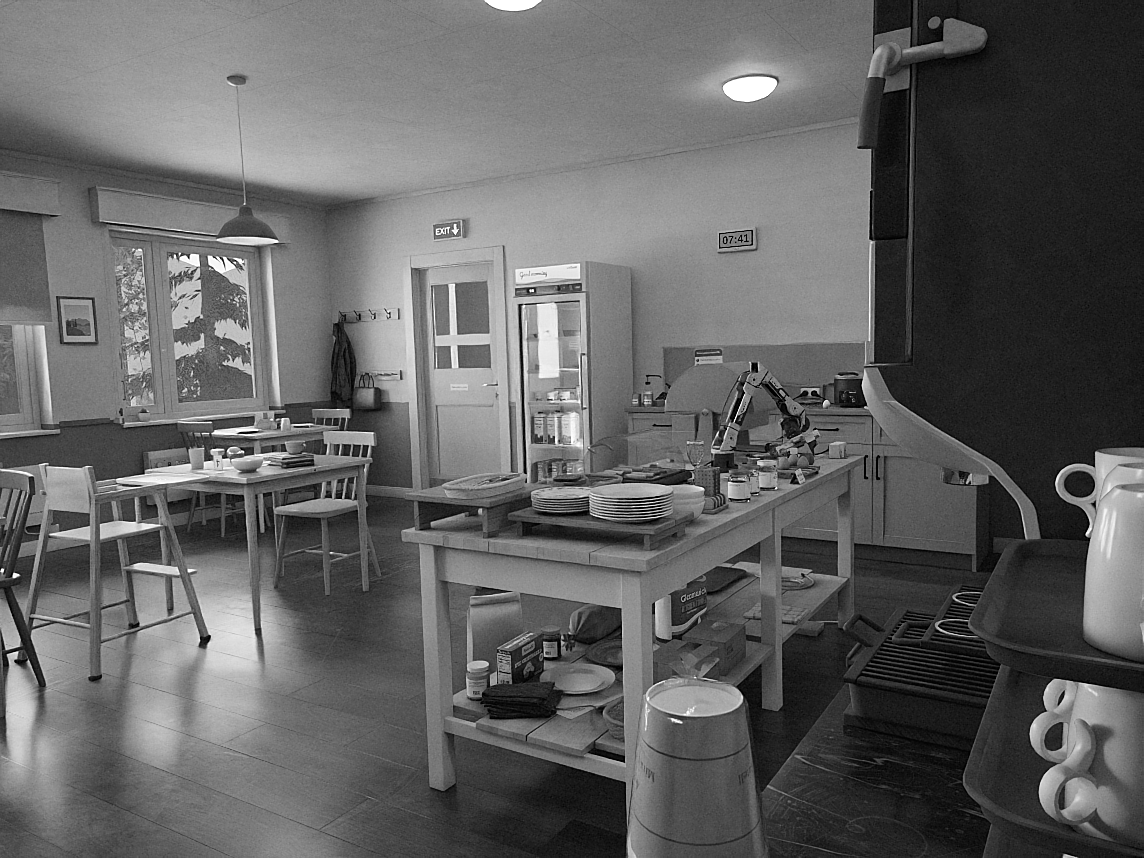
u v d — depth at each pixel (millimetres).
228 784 2609
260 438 6283
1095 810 497
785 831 708
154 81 4356
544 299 5919
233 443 6447
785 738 2799
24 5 3437
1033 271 755
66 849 2301
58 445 6011
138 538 6321
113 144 5578
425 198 7305
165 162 6093
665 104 4953
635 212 6256
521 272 6000
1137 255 715
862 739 868
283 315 7579
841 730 889
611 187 6342
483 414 7305
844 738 871
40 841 2345
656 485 2285
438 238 7216
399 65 4180
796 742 2770
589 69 4308
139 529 3798
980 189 771
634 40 3930
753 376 3493
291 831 2339
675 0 3501
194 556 5676
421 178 6804
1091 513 698
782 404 3632
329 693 3281
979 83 764
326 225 7966
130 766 2751
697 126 5459
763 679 3018
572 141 5747
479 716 2495
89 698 3322
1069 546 745
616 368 6122
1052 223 745
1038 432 765
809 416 5141
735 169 5824
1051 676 491
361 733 2924
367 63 4143
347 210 7808
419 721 3004
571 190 6528
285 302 7594
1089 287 735
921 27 785
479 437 7352
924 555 4930
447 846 2241
